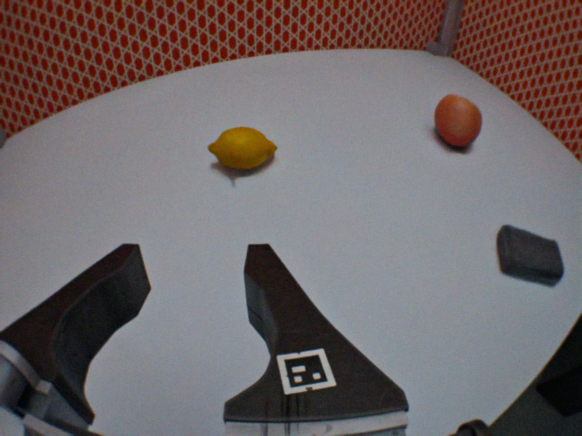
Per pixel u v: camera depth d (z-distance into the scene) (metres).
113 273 0.101
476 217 0.315
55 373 0.055
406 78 0.559
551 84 0.454
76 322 0.083
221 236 0.286
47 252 0.259
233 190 0.325
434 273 0.266
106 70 0.465
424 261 0.275
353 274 0.265
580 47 0.320
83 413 0.061
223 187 0.328
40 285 0.232
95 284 0.094
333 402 0.059
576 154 0.451
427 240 0.291
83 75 0.445
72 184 0.327
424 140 0.407
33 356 0.057
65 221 0.288
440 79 0.585
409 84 0.539
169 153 0.365
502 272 0.265
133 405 0.178
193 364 0.207
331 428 0.053
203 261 0.267
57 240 0.270
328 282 0.259
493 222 0.311
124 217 0.296
